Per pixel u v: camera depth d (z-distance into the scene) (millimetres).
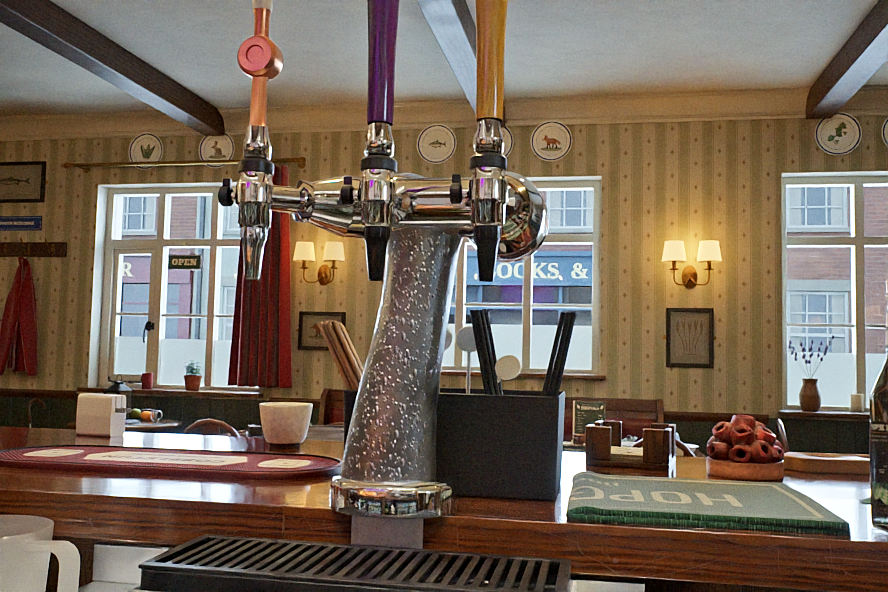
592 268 4959
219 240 5421
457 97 4908
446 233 791
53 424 5426
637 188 4835
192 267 5422
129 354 5526
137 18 3832
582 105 4876
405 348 786
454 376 4955
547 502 864
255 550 755
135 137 5445
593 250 4965
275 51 762
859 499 928
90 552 1334
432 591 650
